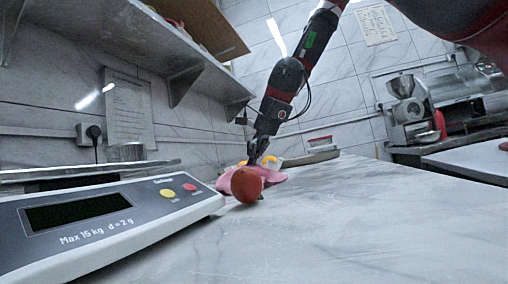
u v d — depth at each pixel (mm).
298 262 124
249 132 1899
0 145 321
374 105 1516
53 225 118
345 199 244
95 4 429
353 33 1584
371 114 1511
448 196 146
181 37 688
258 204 323
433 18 245
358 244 126
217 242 188
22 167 209
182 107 1058
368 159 595
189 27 1171
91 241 125
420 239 103
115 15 493
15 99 359
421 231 111
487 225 88
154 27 594
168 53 761
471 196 127
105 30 538
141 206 195
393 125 1271
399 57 1440
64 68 494
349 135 1581
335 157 933
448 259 75
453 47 1253
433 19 246
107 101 610
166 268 144
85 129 505
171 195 236
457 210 116
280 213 249
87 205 159
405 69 1422
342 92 1612
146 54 729
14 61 363
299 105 1741
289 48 1790
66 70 500
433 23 253
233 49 1533
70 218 134
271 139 1820
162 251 182
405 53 1420
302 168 788
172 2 938
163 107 913
